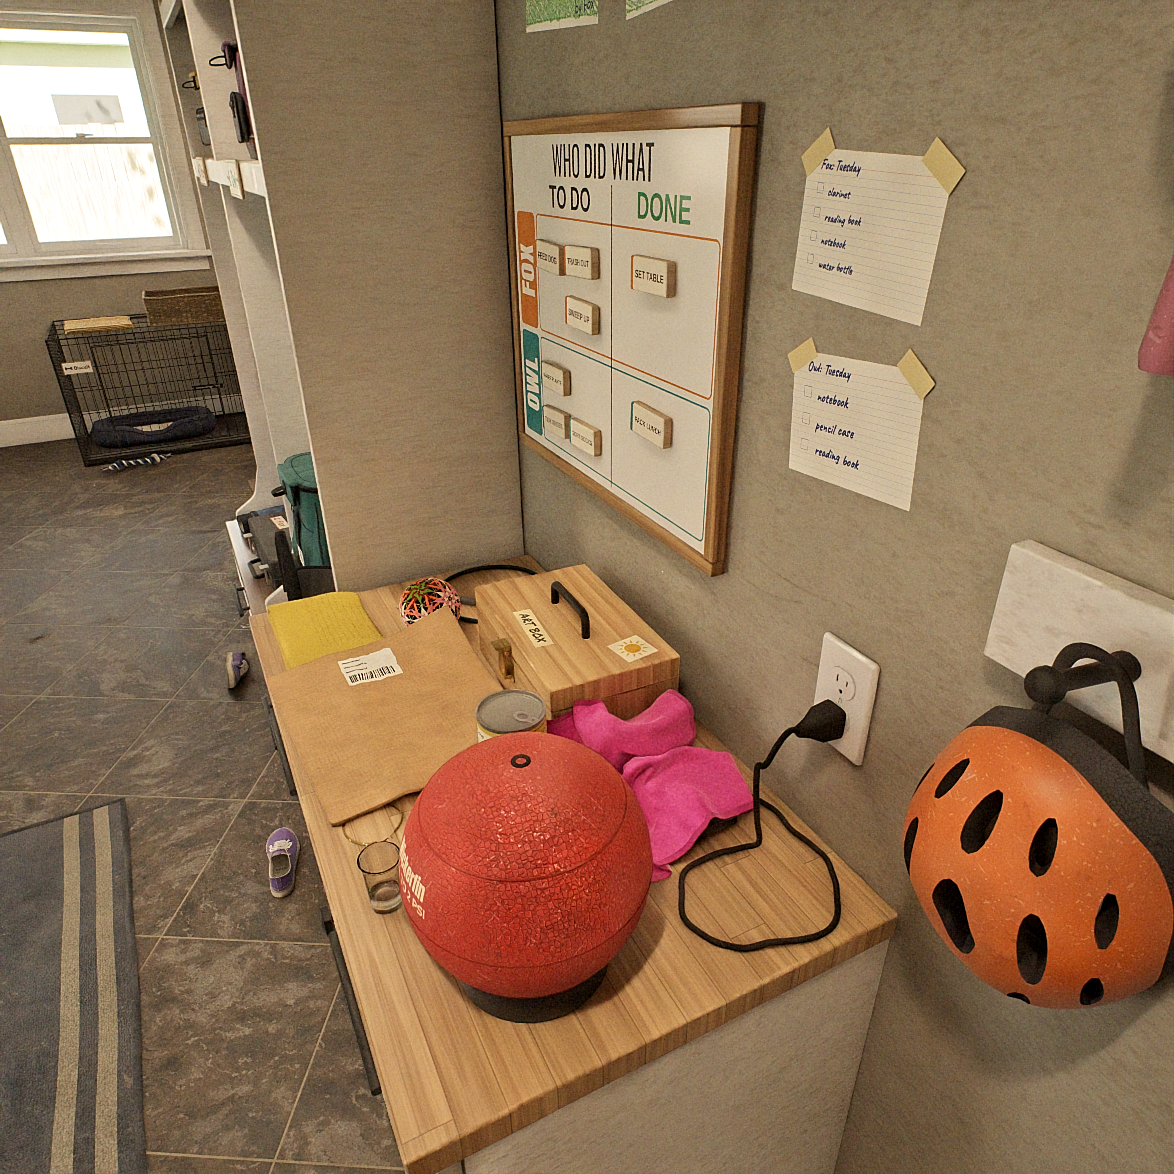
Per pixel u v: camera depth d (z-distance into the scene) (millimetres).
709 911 791
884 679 735
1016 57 506
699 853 856
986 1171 761
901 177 599
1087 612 524
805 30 649
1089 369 509
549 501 1352
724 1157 847
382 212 1165
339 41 1058
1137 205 464
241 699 2471
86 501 3885
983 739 534
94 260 4424
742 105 703
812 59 650
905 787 742
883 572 706
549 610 1093
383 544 1380
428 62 1113
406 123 1132
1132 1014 585
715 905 797
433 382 1302
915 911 768
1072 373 519
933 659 678
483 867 596
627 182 898
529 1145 668
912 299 614
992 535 599
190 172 4489
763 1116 848
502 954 599
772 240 737
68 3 3978
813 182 676
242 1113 1408
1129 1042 592
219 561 3304
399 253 1198
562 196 1039
